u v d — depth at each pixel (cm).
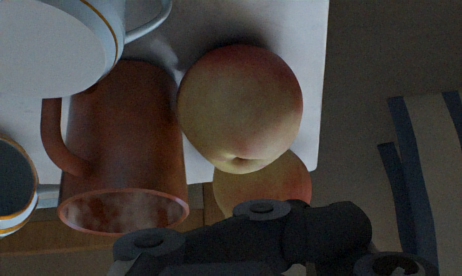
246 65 34.4
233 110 33.7
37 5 22.6
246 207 16.1
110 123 35.5
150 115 36.5
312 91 43.5
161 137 36.2
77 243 89.3
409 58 114.9
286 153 47.7
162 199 40.5
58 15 23.1
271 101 34.0
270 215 15.5
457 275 86.1
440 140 95.7
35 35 24.1
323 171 106.0
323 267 16.2
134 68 37.7
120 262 13.5
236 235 14.9
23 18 23.2
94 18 23.8
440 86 111.4
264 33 37.0
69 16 23.2
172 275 7.1
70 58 25.5
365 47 117.1
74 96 38.2
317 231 15.4
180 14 34.8
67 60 25.6
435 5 120.0
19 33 24.0
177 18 35.1
